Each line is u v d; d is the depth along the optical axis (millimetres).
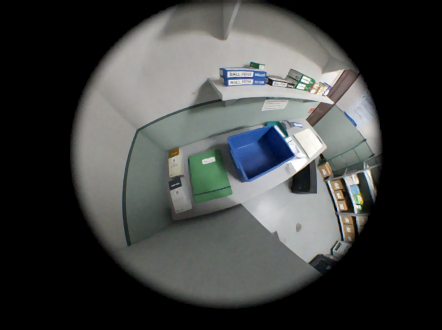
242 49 193
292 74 223
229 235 171
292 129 710
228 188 441
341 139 836
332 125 970
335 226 605
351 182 545
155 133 419
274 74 316
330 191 1025
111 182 137
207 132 614
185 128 498
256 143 619
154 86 214
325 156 1305
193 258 92
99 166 103
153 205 307
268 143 598
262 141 628
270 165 534
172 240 169
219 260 83
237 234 165
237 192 465
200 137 635
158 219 290
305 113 793
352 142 604
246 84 208
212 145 619
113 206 112
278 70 293
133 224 152
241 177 438
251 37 146
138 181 273
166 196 446
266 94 204
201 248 128
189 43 135
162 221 308
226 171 527
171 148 611
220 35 133
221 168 496
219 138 649
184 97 322
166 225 318
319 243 554
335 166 1050
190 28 89
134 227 149
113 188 138
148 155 399
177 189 415
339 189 794
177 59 170
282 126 670
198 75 257
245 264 64
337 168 999
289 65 260
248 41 162
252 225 187
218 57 210
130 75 124
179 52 151
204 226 278
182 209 364
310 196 1069
